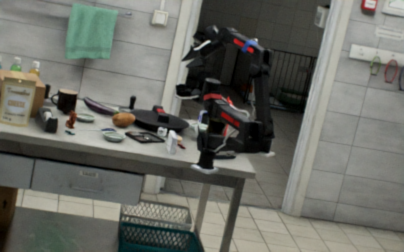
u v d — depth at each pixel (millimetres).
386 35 5523
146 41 5342
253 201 5881
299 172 5695
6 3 5177
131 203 3550
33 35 5246
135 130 3833
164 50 5371
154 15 5277
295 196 5733
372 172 5759
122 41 5323
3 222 3900
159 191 5664
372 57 5537
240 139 3194
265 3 9739
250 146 3192
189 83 9494
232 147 3259
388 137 5709
